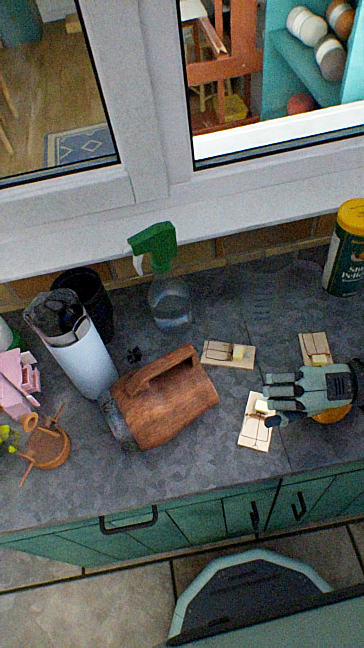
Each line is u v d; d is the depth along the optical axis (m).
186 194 0.812
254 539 1.380
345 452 0.657
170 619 1.280
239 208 0.814
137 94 0.629
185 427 0.715
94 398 0.743
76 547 0.987
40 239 0.831
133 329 0.851
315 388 0.495
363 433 0.670
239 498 0.841
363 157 0.810
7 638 1.306
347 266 0.752
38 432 0.719
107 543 1.012
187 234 0.800
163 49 0.600
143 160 0.720
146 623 1.282
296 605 0.215
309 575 1.096
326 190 0.812
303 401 0.490
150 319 0.860
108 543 1.015
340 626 0.185
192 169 0.789
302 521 1.267
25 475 0.660
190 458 0.683
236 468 0.664
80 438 0.729
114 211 0.817
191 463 0.678
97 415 0.750
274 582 1.097
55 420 0.684
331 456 0.656
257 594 1.087
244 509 0.947
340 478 0.846
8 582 1.398
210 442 0.694
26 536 0.802
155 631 1.268
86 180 0.745
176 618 1.083
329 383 0.501
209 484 0.656
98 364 0.672
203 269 0.925
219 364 0.770
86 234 0.825
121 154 0.729
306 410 0.495
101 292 0.724
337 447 0.663
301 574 1.099
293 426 0.692
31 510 0.668
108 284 0.915
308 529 1.377
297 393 0.493
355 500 1.104
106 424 0.737
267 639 0.189
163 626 1.272
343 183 0.815
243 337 0.805
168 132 0.703
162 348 0.815
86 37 0.580
